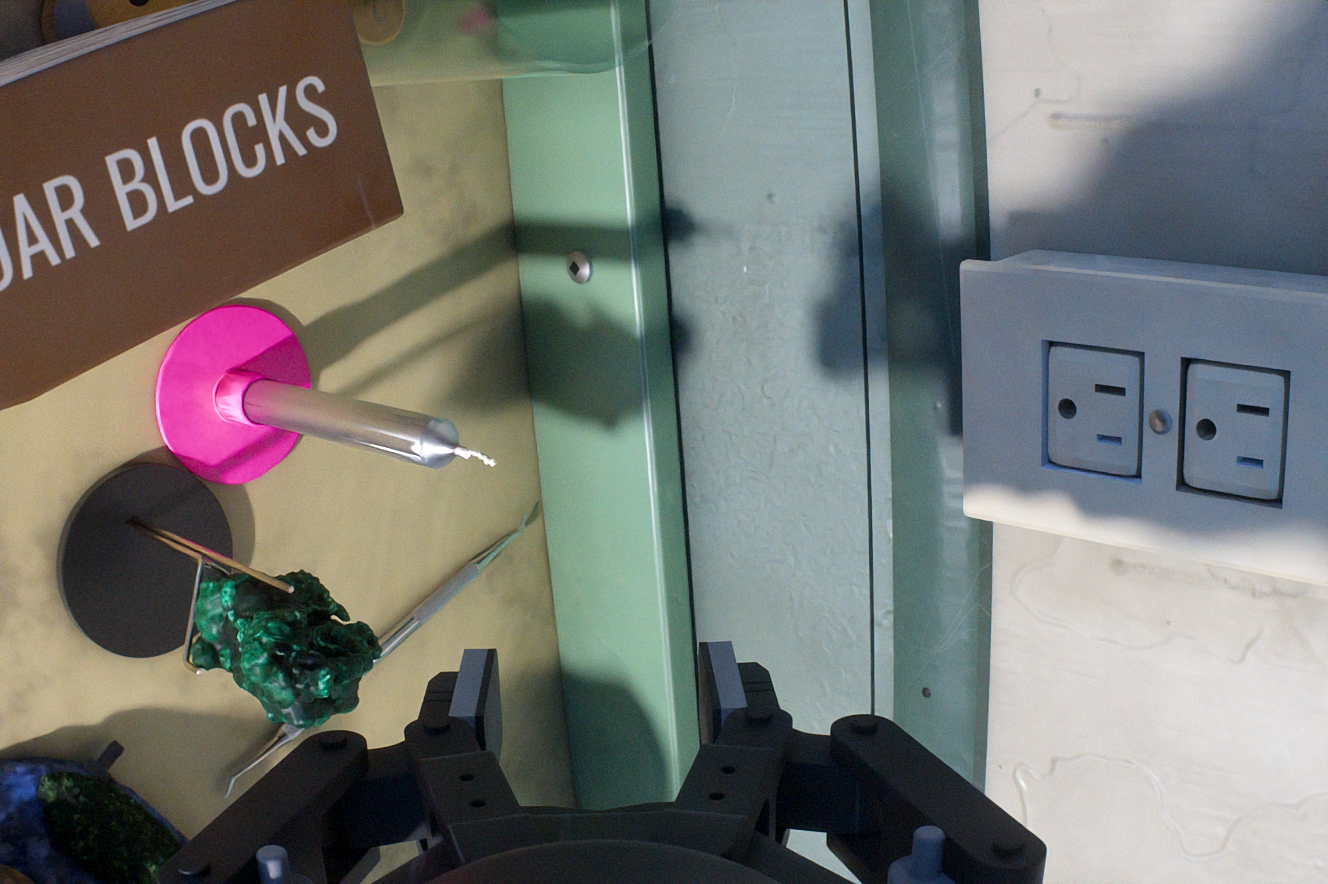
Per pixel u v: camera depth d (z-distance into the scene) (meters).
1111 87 0.332
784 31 0.399
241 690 0.420
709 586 0.483
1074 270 0.315
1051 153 0.349
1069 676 0.387
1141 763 0.375
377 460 0.450
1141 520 0.317
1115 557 0.367
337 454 0.438
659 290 0.453
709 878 0.145
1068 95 0.341
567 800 0.542
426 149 0.447
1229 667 0.348
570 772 0.541
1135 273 0.316
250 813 0.204
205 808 0.413
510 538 0.494
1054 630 0.387
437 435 0.331
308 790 0.213
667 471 0.468
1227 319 0.289
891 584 0.426
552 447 0.495
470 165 0.462
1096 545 0.370
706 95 0.427
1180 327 0.298
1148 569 0.360
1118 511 0.321
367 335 0.440
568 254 0.463
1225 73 0.308
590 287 0.460
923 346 0.386
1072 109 0.341
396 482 0.457
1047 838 0.406
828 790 0.231
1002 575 0.396
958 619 0.404
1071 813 0.397
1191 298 0.294
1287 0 0.291
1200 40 0.310
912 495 0.402
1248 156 0.310
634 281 0.446
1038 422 0.332
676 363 0.467
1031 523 0.340
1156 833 0.376
